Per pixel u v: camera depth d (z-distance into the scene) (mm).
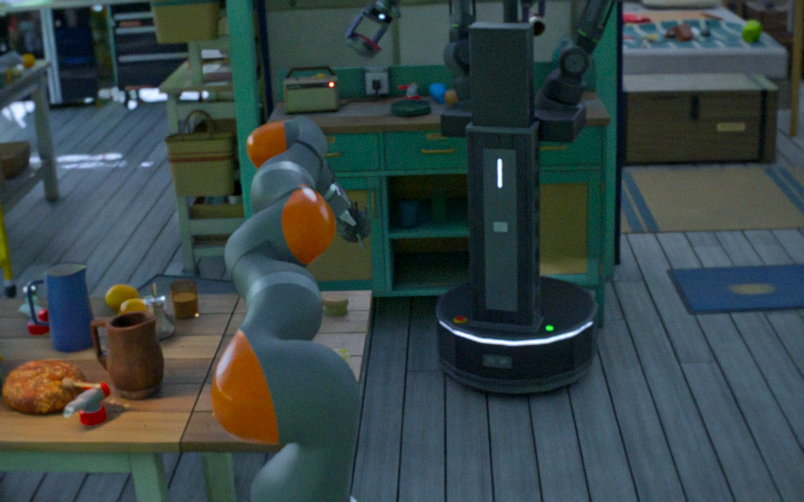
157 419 2463
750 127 6451
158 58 8422
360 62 4901
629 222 5670
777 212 5715
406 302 4881
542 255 4459
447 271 4683
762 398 3920
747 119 6435
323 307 3003
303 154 2438
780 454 3563
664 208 5846
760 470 3483
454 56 3926
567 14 4800
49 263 5517
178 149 4890
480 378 4003
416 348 4455
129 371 2514
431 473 3593
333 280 4530
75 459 2455
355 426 1892
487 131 3752
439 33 4846
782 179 6223
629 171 6468
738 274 4971
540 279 4390
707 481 3449
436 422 3900
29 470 2472
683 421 3809
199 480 3605
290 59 4920
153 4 4677
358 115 4426
